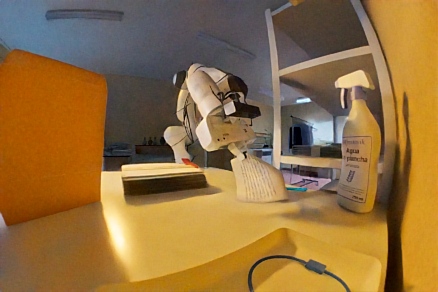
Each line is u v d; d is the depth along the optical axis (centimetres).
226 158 492.7
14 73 5.6
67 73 14.3
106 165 305.6
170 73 340.5
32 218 9.8
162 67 305.0
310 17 49.9
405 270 5.2
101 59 220.5
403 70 12.0
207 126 32.9
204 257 13.5
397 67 15.0
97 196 23.1
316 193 33.7
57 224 12.0
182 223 20.6
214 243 16.2
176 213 23.8
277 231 15.5
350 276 7.6
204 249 14.9
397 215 15.9
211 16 159.2
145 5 122.5
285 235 15.4
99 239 12.8
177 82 75.2
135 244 13.9
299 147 63.9
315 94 71.7
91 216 17.3
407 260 5.8
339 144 97.3
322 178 424.8
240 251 12.2
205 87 41.2
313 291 7.5
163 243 15.2
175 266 11.7
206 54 262.8
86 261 8.7
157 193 32.9
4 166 6.0
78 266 7.6
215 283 9.7
